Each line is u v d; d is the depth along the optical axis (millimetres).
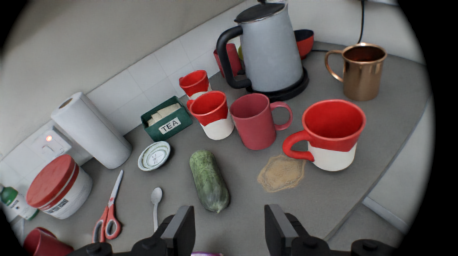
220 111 430
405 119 335
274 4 414
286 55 449
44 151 550
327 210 288
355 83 390
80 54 528
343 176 315
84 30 507
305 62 601
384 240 824
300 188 331
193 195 404
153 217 400
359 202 287
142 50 612
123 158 569
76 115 454
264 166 390
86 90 578
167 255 65
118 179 519
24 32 428
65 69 524
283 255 68
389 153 306
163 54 645
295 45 458
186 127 584
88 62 548
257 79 502
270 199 338
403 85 391
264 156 408
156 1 568
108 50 562
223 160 441
